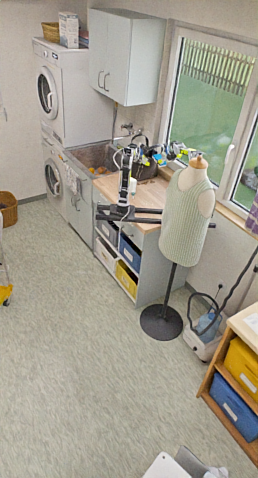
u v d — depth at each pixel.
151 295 2.926
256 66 1.933
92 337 2.663
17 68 3.140
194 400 2.331
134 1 2.589
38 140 3.671
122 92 2.541
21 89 3.267
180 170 1.993
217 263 2.684
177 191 1.958
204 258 2.804
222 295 2.750
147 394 2.340
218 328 2.557
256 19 1.817
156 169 2.844
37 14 2.977
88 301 2.943
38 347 2.561
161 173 2.928
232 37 2.031
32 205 4.017
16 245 3.443
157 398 2.323
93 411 2.225
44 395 2.283
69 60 2.750
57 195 3.631
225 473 1.251
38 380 2.361
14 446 2.033
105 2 2.902
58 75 2.811
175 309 2.944
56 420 2.165
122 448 2.067
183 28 2.303
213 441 2.135
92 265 3.296
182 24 2.327
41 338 2.623
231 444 2.129
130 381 2.404
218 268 2.692
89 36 2.697
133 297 2.885
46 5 2.976
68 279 3.128
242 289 2.532
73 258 3.354
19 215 3.843
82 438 2.094
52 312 2.823
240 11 1.881
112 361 2.515
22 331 2.660
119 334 2.703
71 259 3.341
